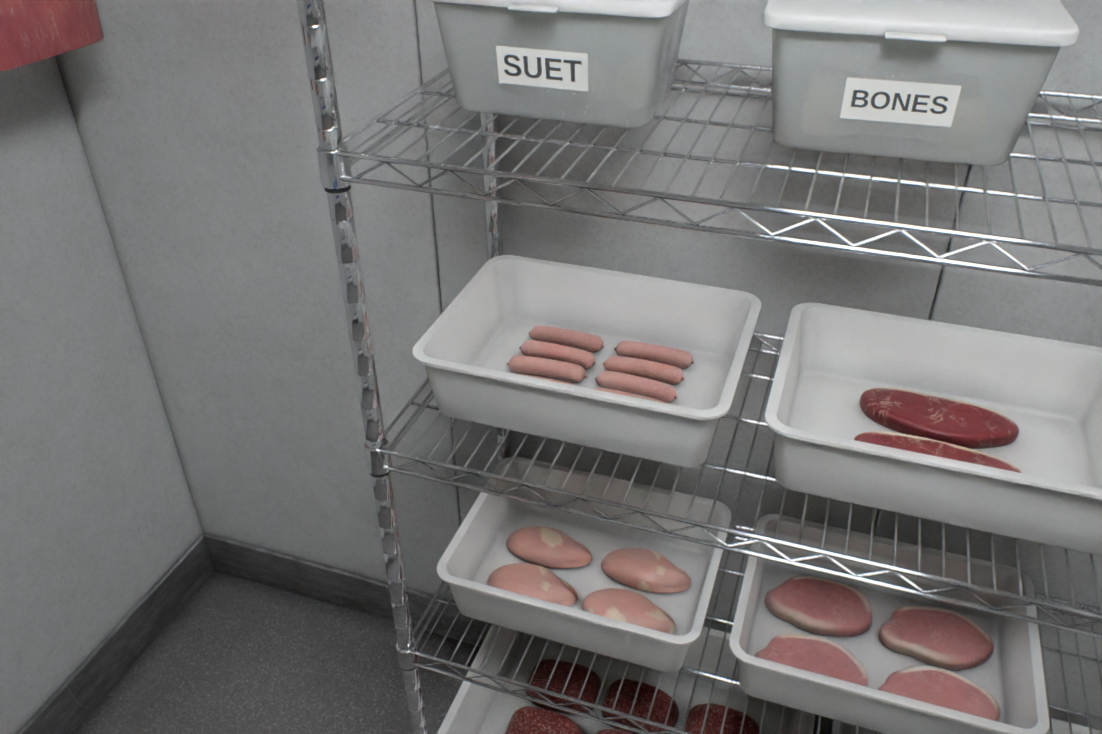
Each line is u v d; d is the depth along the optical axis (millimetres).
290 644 2047
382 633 2070
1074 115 989
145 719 1893
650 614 1373
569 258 1423
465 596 1369
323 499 1957
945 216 1195
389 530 1220
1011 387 1180
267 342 1753
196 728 1874
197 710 1909
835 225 1251
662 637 1253
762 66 1147
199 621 2104
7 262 1530
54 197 1596
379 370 1693
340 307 1641
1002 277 1213
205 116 1511
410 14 1293
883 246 1245
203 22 1415
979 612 1392
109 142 1613
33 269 1582
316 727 1873
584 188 850
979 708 1239
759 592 1436
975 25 786
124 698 1935
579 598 1437
